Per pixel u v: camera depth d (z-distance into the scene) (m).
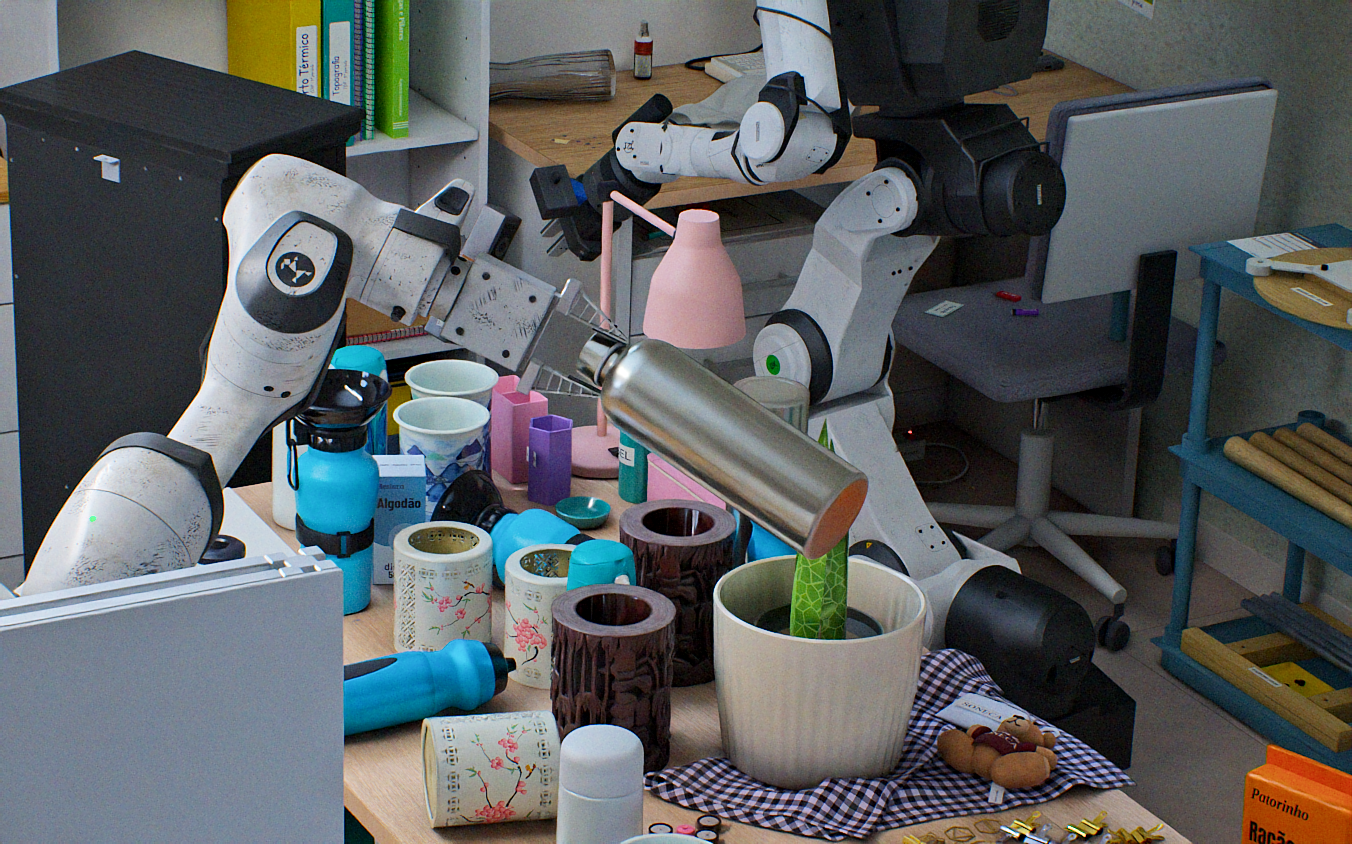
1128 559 5.720
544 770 3.298
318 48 5.091
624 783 3.003
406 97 5.204
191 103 4.391
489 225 2.956
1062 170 5.003
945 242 6.136
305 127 4.313
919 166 4.650
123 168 4.325
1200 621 5.502
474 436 3.803
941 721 3.459
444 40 5.332
